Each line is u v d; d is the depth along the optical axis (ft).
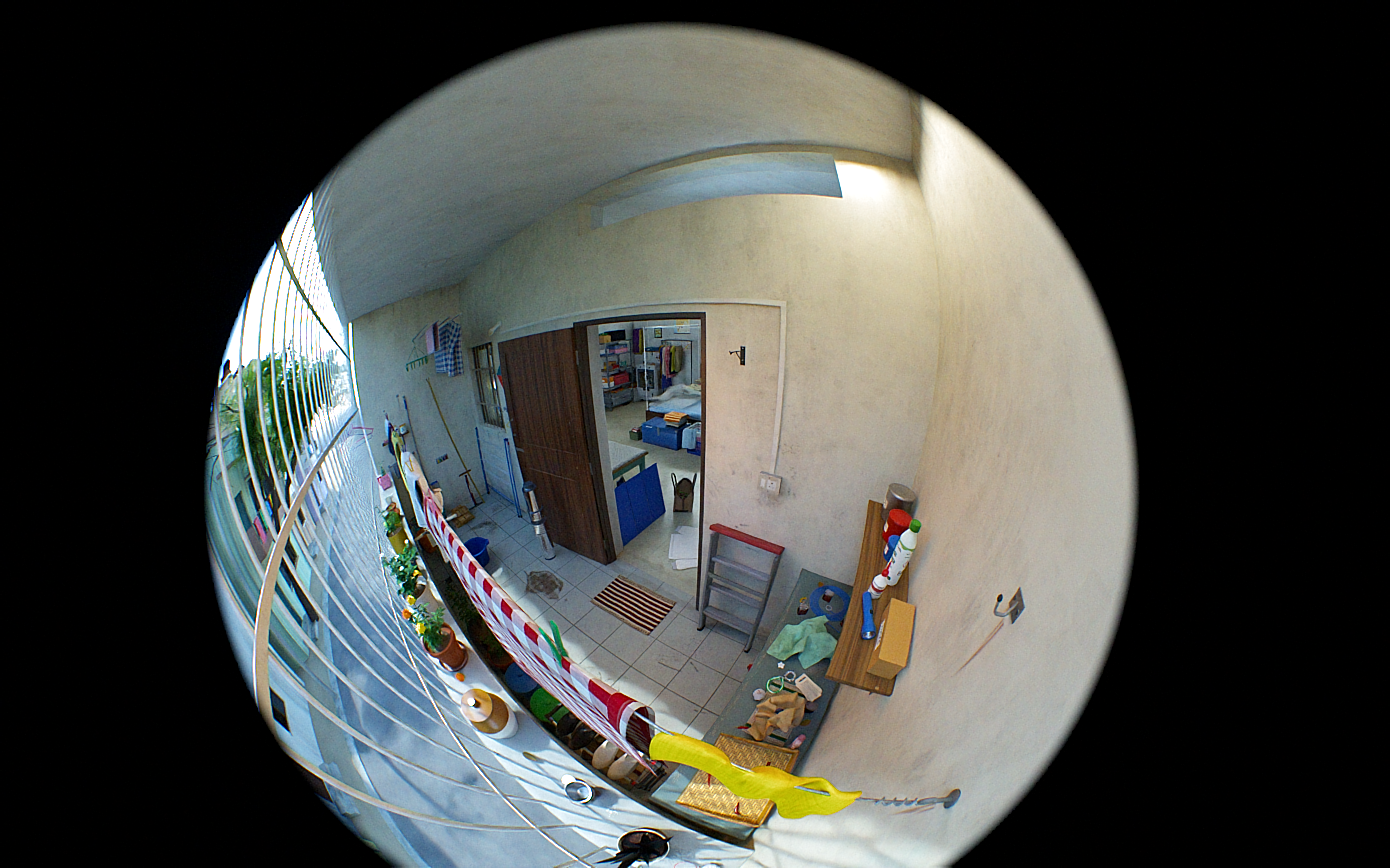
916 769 0.531
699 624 7.026
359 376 6.078
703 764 0.691
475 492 12.796
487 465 12.800
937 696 0.843
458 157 1.005
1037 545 0.461
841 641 2.022
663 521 11.260
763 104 0.852
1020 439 0.709
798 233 2.800
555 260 5.300
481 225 3.936
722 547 6.305
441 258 4.803
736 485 5.443
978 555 1.075
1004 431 0.912
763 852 0.947
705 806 1.936
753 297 3.731
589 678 0.902
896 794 0.494
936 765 0.414
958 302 1.452
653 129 1.740
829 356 3.538
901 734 0.945
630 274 4.594
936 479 2.366
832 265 2.818
